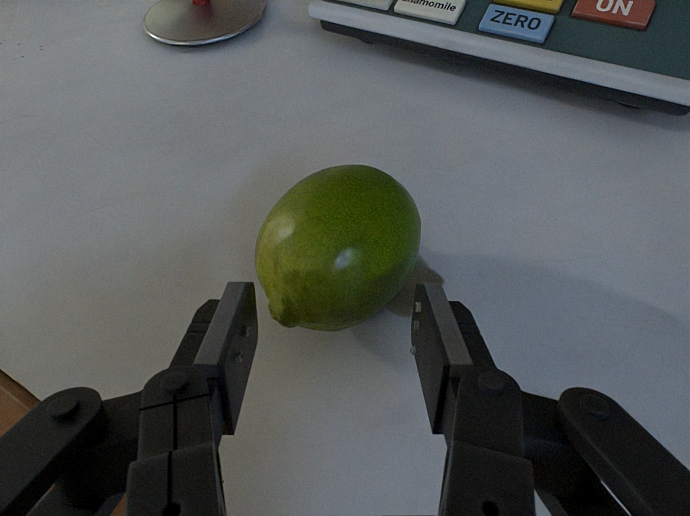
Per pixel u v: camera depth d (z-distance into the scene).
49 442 0.075
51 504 0.085
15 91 0.297
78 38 0.335
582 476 0.084
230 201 0.224
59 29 0.346
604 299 0.179
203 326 0.112
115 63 0.311
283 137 0.252
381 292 0.146
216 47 0.315
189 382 0.088
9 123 0.275
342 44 0.308
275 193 0.226
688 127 0.236
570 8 0.235
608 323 0.173
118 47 0.324
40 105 0.285
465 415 0.082
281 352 0.174
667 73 0.212
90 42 0.331
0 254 0.212
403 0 0.259
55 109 0.282
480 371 0.093
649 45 0.218
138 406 0.088
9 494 0.066
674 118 0.241
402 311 0.180
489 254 0.195
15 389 0.171
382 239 0.142
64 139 0.263
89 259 0.207
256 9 0.329
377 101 0.266
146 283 0.197
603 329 0.171
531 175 0.222
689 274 0.183
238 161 0.242
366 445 0.151
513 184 0.219
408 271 0.156
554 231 0.201
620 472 0.072
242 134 0.255
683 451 0.145
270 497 0.144
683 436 0.147
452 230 0.205
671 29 0.218
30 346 0.182
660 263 0.187
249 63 0.300
